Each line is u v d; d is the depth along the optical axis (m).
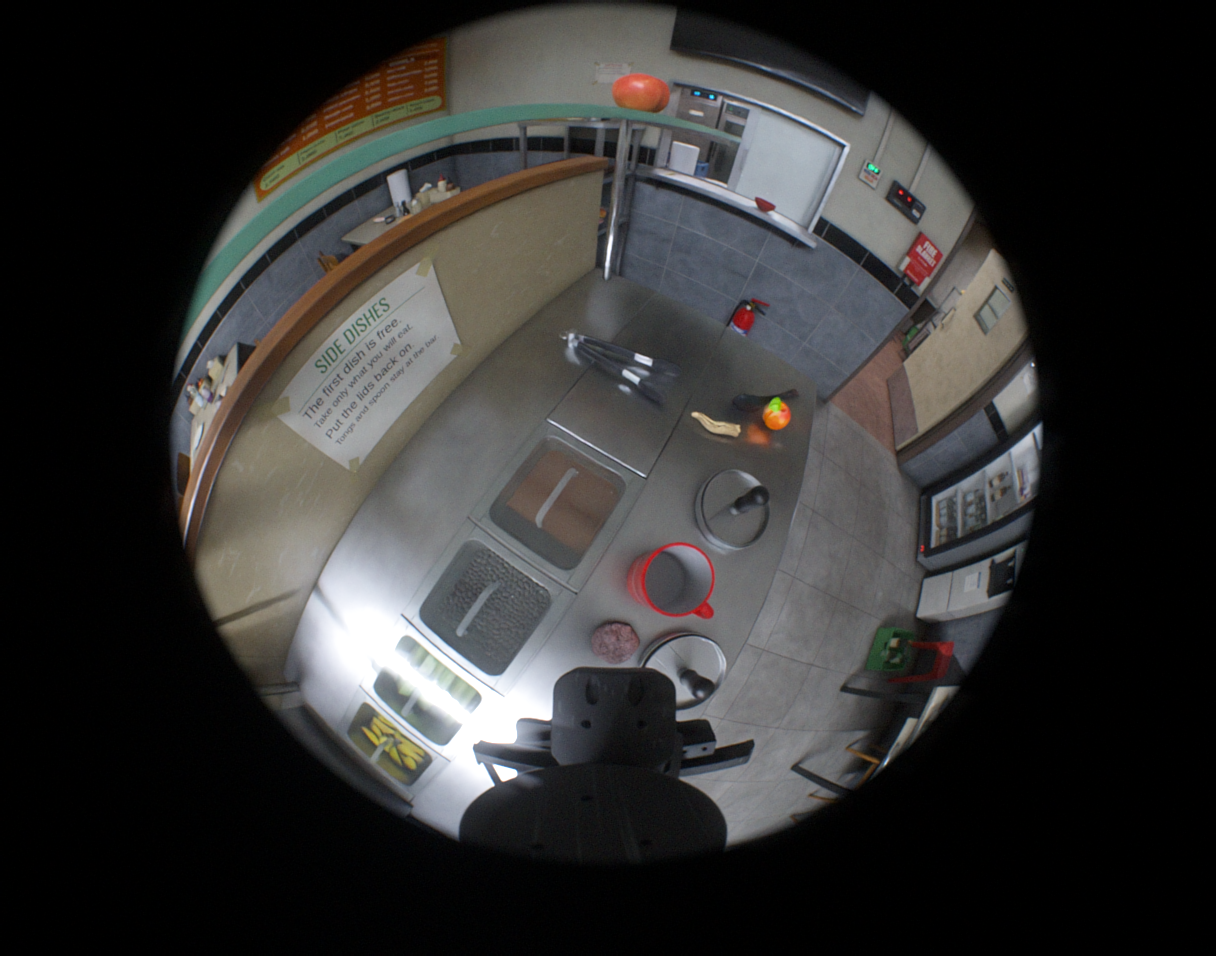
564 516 0.417
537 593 0.375
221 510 0.095
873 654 0.864
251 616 0.115
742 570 0.364
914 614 0.972
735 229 1.209
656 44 0.399
